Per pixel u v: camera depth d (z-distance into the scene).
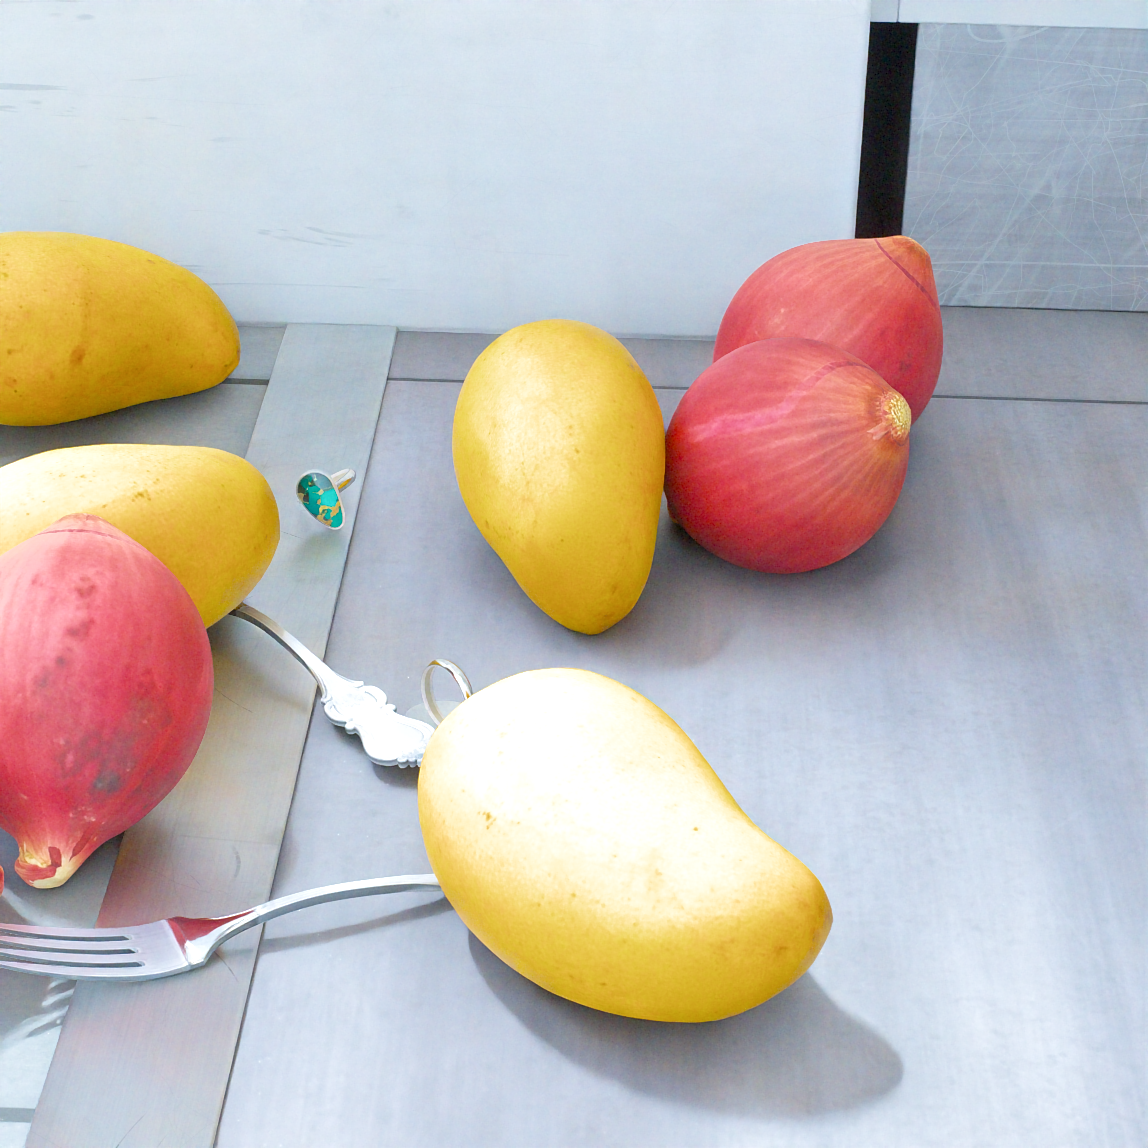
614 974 0.610
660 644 0.797
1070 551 0.855
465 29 0.948
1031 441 0.927
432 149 0.968
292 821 0.709
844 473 0.796
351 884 0.667
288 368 0.963
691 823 0.618
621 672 0.782
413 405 0.942
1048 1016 0.642
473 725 0.645
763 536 0.807
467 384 0.823
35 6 0.949
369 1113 0.605
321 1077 0.616
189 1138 0.593
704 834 0.616
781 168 0.968
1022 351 0.997
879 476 0.802
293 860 0.693
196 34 0.952
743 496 0.801
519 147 0.967
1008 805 0.723
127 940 0.654
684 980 0.607
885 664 0.789
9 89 0.962
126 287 0.896
